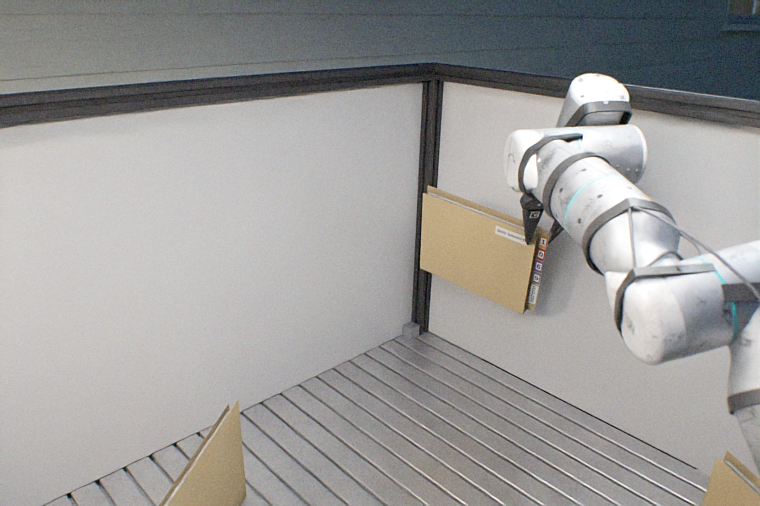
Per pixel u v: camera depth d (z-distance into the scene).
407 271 1.778
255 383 1.492
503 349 1.667
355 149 1.493
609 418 1.471
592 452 1.378
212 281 1.316
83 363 1.164
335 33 1.607
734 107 1.068
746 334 0.609
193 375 1.354
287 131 1.337
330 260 1.546
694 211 1.203
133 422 1.281
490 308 1.665
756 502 0.961
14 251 1.019
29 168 0.997
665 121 1.200
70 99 0.973
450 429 1.443
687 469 1.331
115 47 1.220
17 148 0.976
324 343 1.622
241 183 1.294
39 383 1.115
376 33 1.709
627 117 0.998
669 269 0.627
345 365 1.686
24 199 1.006
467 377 1.647
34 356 1.094
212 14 1.351
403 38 1.789
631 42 2.857
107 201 1.105
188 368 1.339
